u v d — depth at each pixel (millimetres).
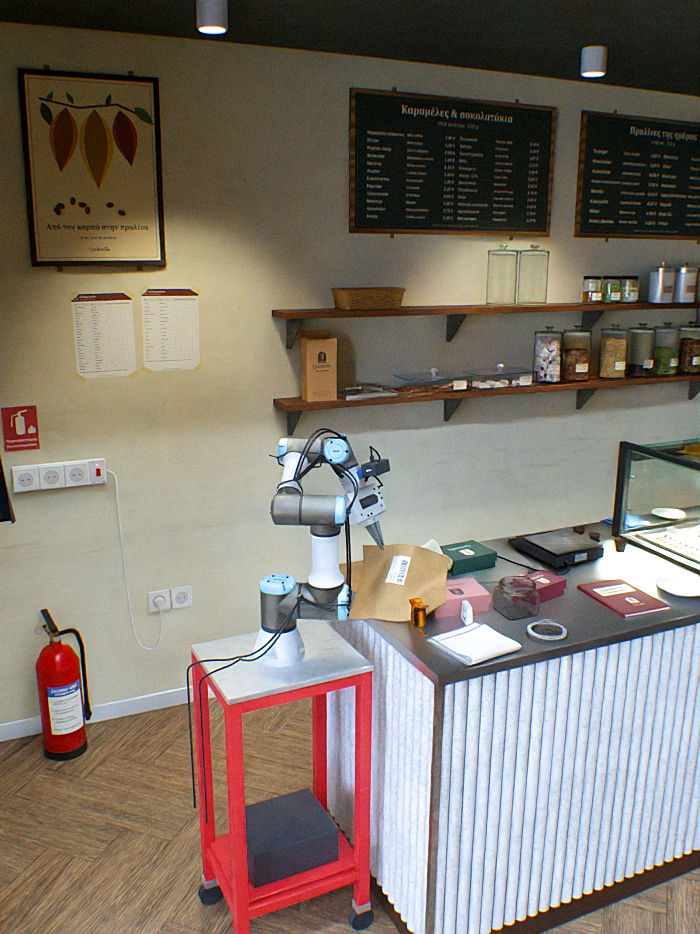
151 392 3100
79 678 3039
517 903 2187
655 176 3823
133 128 2849
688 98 3814
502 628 2101
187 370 3137
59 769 2992
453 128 3346
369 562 2273
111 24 2665
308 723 3309
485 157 3436
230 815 2021
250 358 3229
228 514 3342
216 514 3320
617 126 3672
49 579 3101
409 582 2183
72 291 2901
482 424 3752
